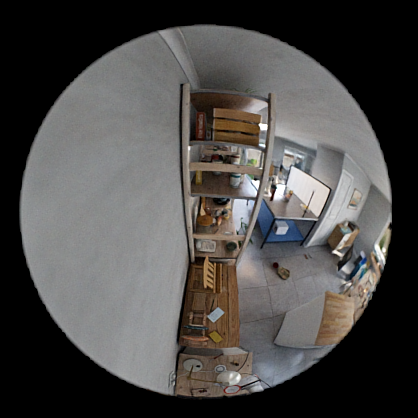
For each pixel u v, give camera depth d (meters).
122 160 0.183
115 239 0.182
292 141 3.038
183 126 0.493
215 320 0.641
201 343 0.459
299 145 3.071
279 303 1.253
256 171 0.618
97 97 0.055
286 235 2.260
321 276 1.402
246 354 0.388
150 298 0.295
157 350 0.208
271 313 1.141
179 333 0.576
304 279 1.496
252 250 2.258
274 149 3.397
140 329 0.182
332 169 1.258
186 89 0.363
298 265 1.799
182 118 0.467
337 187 1.207
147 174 0.298
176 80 0.286
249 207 3.627
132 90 0.119
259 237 2.559
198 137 0.685
